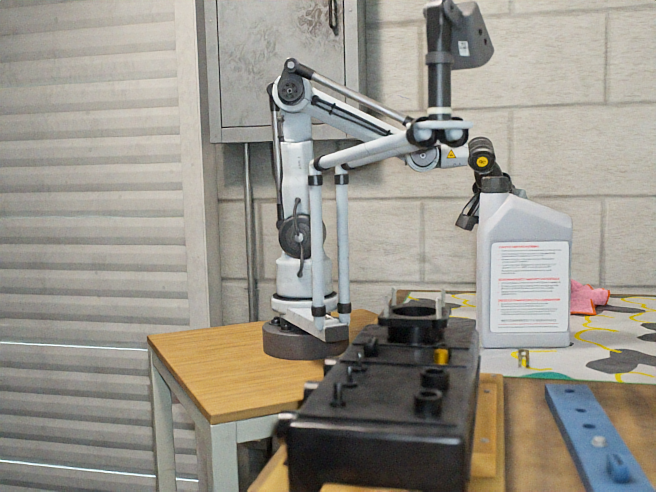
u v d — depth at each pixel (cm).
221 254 178.3
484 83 157.3
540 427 76.4
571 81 152.8
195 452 180.7
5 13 180.4
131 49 173.3
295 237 120.0
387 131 118.0
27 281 187.0
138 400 183.1
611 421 77.5
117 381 183.4
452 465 54.7
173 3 168.7
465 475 55.1
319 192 104.6
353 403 62.2
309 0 154.1
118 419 184.9
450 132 83.3
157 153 173.9
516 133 157.1
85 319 184.7
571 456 68.4
